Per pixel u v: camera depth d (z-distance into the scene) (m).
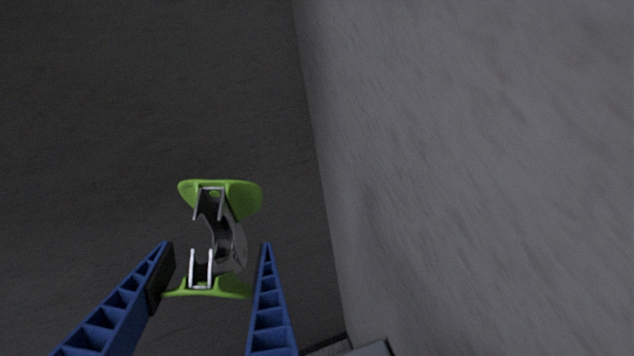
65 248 0.407
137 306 0.153
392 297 0.295
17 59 0.243
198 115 0.328
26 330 0.514
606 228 0.072
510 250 0.107
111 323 0.149
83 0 0.230
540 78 0.075
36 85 0.261
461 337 0.173
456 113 0.110
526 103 0.081
